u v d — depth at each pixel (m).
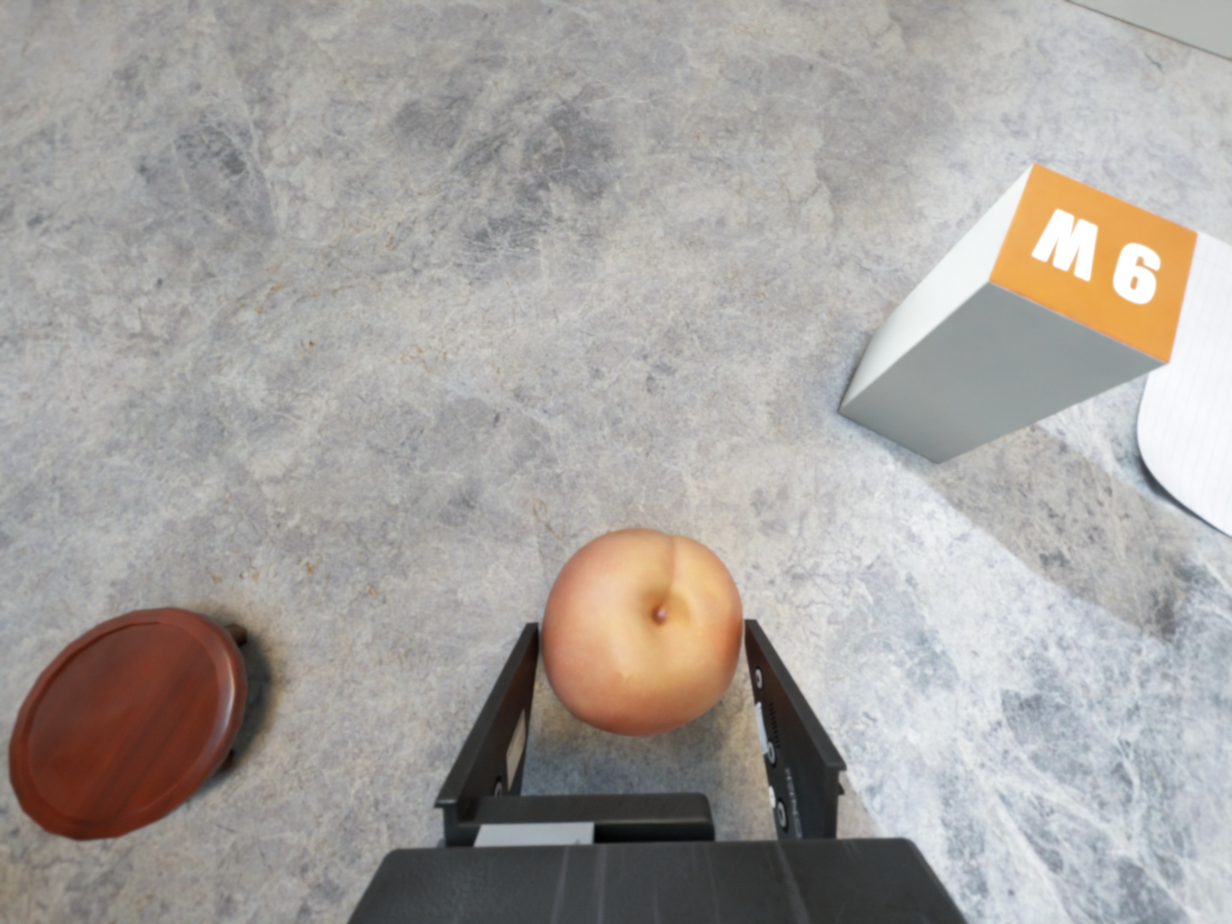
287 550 0.221
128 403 0.239
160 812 0.163
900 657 0.220
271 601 0.214
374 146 0.298
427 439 0.241
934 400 0.211
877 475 0.247
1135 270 0.156
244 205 0.279
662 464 0.243
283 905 0.181
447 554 0.224
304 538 0.223
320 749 0.198
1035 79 0.348
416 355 0.255
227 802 0.190
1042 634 0.226
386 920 0.071
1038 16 0.370
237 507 0.226
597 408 0.251
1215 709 0.220
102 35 0.316
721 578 0.164
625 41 0.339
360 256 0.273
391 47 0.325
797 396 0.259
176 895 0.181
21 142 0.286
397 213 0.283
